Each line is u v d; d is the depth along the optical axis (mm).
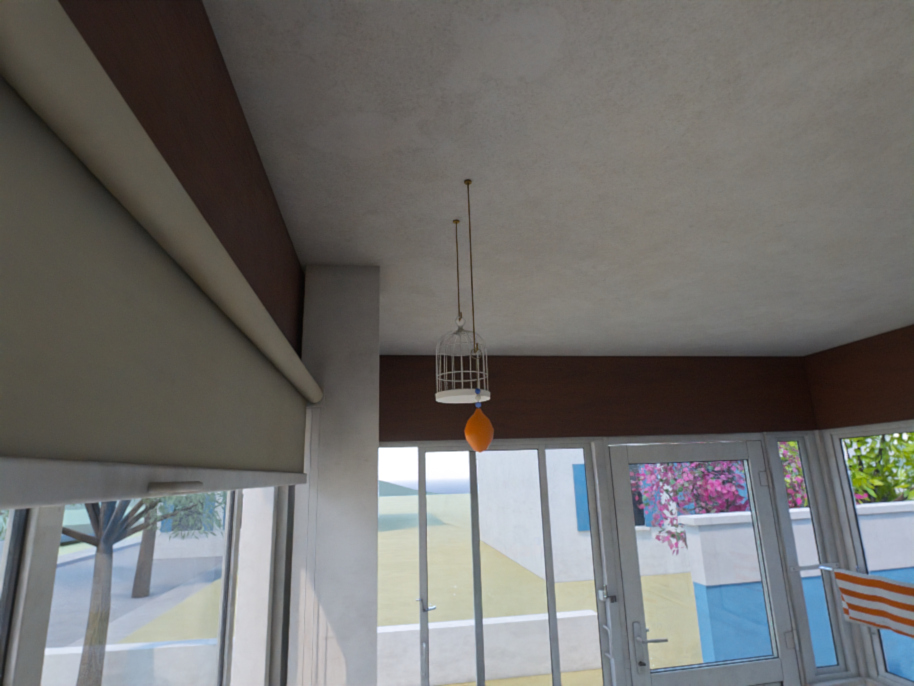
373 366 1371
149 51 486
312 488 1268
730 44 717
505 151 947
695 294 1771
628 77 775
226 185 738
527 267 1490
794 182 1080
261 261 959
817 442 2767
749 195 1128
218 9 637
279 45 696
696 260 1478
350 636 1196
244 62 722
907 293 1832
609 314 1969
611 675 2346
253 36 679
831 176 1060
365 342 1384
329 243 1295
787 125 895
